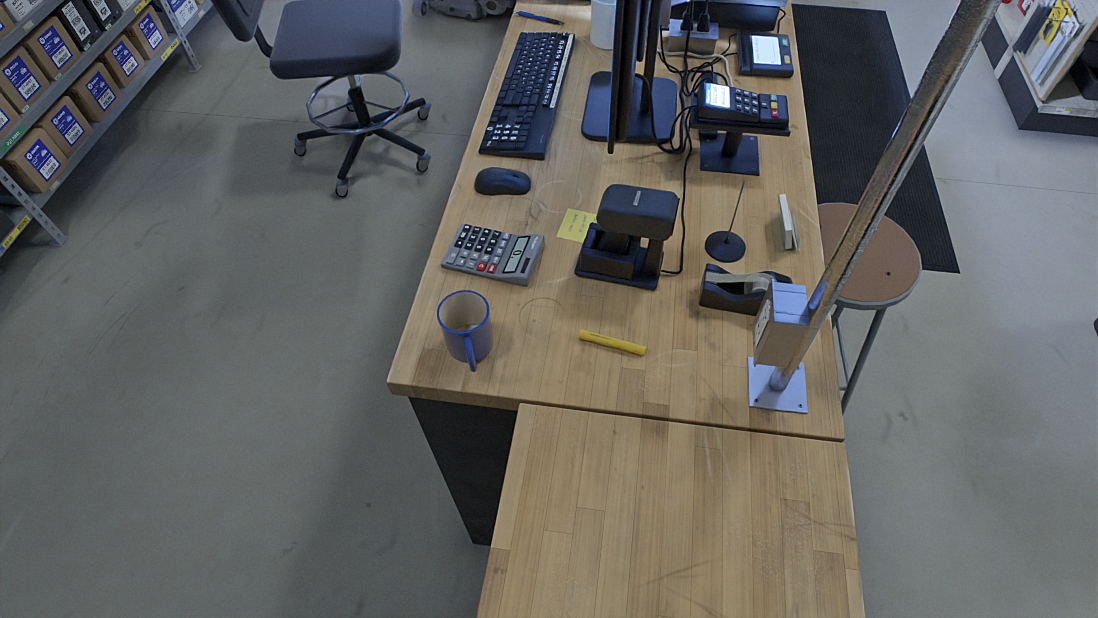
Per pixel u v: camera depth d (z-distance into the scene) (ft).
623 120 3.747
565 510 2.992
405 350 3.513
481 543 5.906
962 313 7.395
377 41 7.424
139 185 8.805
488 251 3.842
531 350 3.504
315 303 7.587
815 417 3.251
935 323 7.319
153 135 9.424
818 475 3.074
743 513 2.973
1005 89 9.733
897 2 11.320
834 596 2.756
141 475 6.364
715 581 2.801
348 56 7.270
